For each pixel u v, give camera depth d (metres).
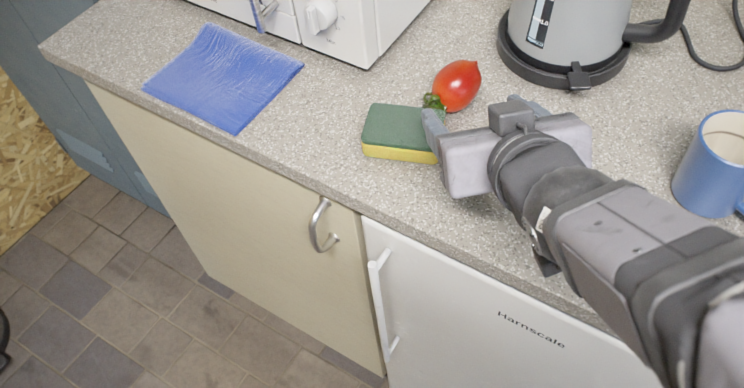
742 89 0.773
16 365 1.534
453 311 0.826
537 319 0.711
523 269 0.637
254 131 0.773
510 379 0.898
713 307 0.207
